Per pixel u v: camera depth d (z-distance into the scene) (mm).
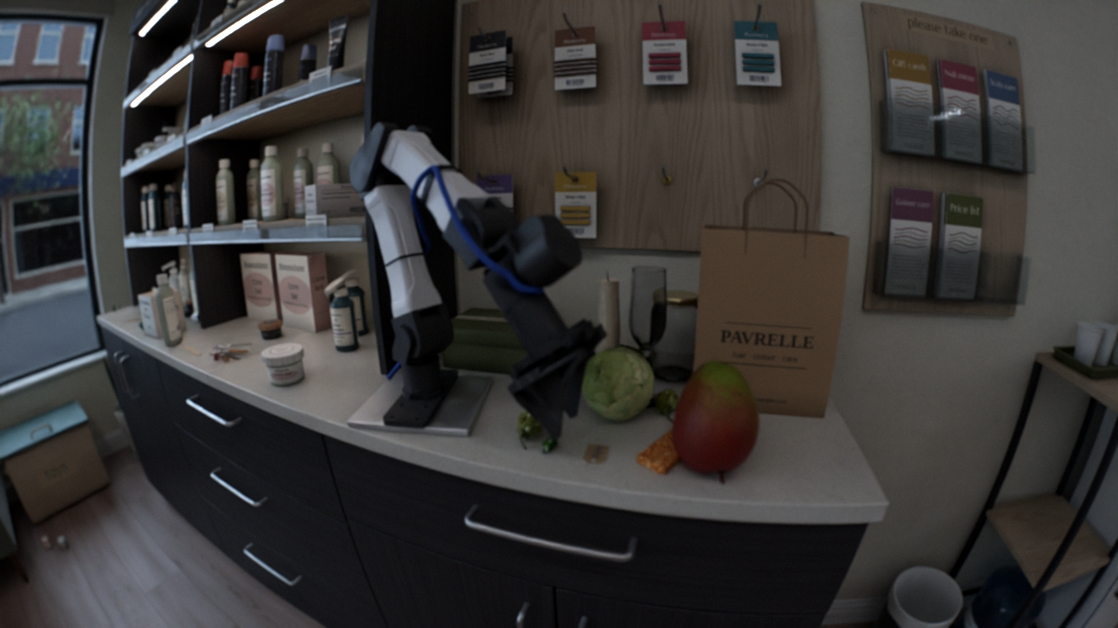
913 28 612
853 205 742
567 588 528
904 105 642
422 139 582
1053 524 515
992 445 704
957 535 758
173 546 986
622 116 826
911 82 626
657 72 757
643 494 452
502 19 852
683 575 471
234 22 758
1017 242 616
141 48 1039
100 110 1240
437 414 611
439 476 547
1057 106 519
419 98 807
